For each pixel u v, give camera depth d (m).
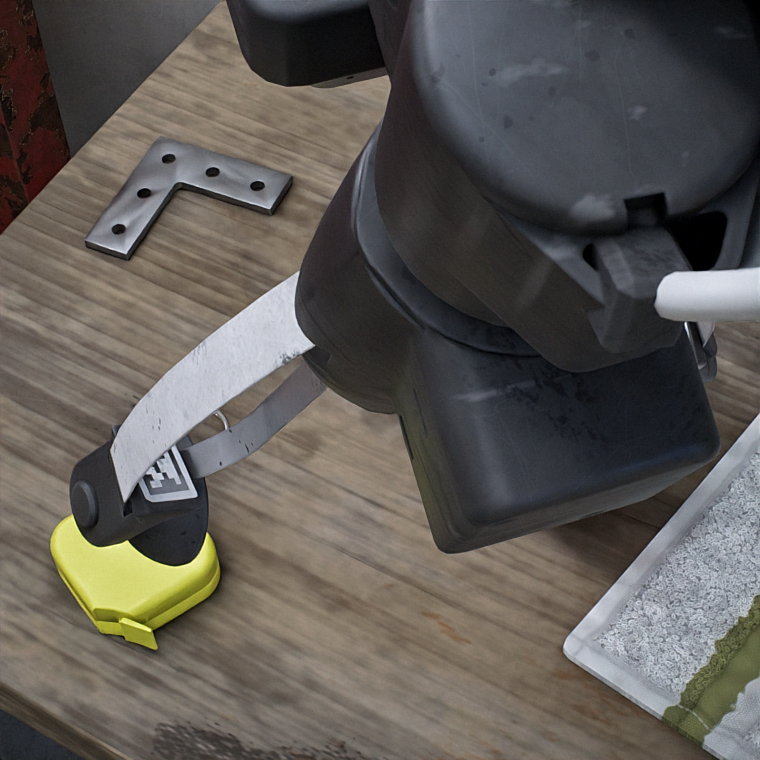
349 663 0.597
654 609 0.598
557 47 0.217
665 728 0.574
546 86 0.215
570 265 0.216
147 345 0.687
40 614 0.616
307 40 0.316
